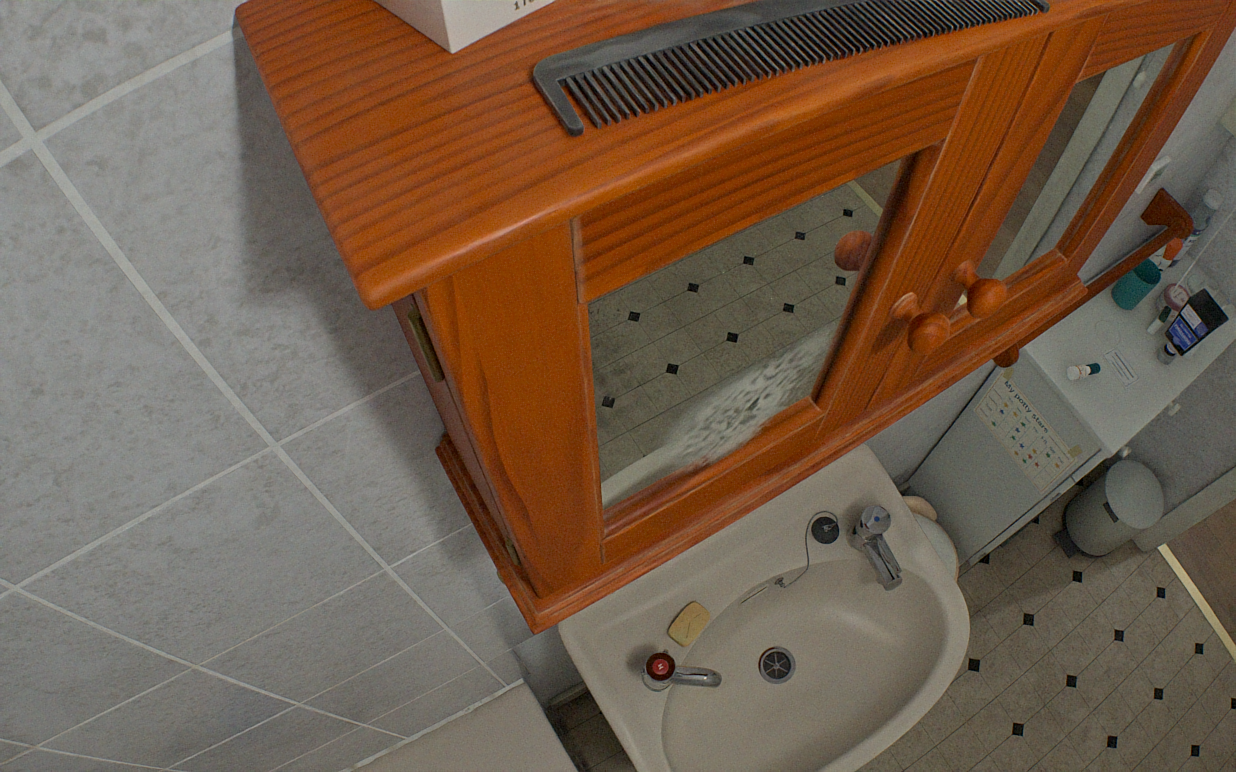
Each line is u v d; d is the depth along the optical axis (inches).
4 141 8.63
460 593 32.61
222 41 9.66
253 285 13.64
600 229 8.64
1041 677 71.63
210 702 28.19
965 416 64.66
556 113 7.62
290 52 8.52
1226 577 75.02
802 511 46.87
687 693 45.99
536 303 9.10
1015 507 63.15
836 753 41.75
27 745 22.73
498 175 7.31
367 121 7.79
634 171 7.32
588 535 16.88
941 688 41.80
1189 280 55.91
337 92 8.06
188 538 18.69
